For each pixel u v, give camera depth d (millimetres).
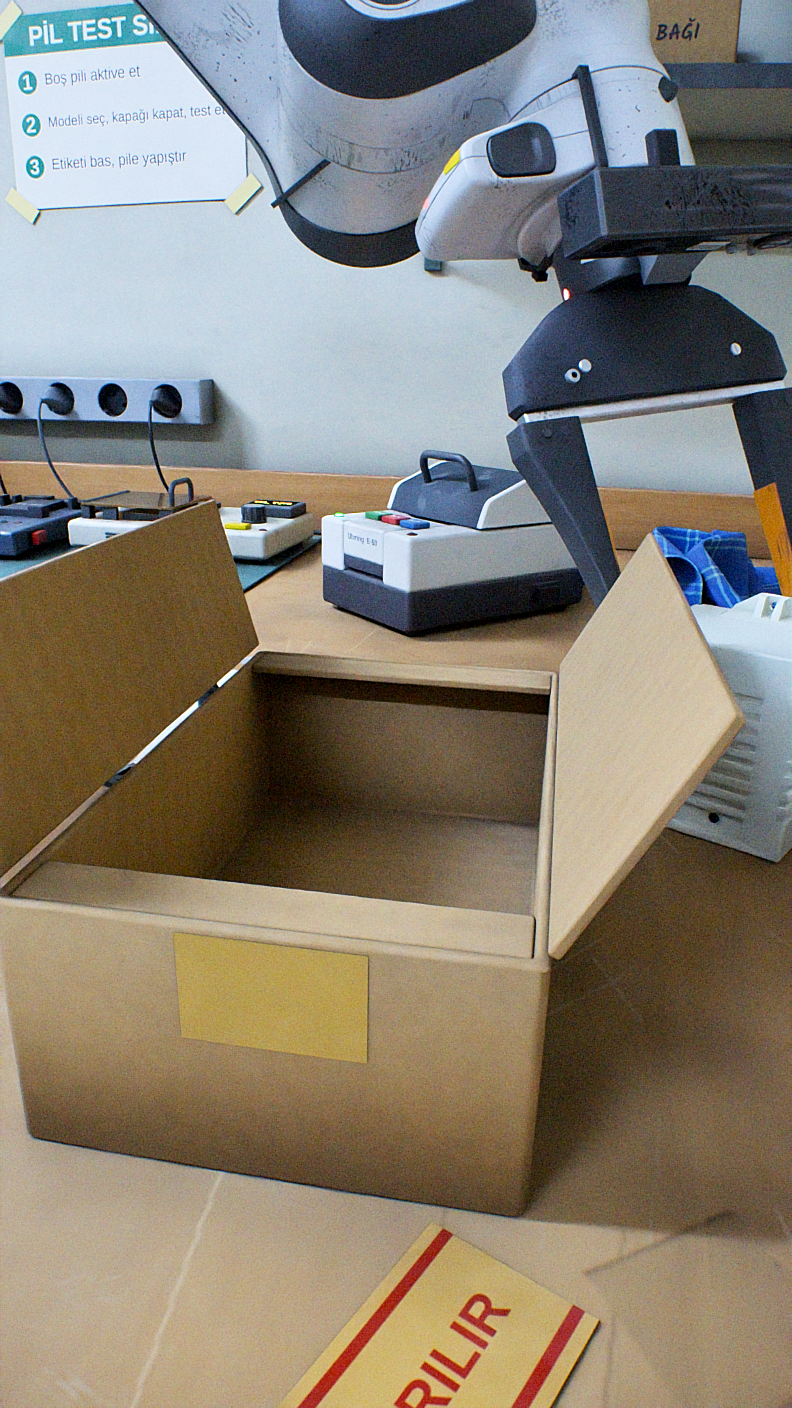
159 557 341
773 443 444
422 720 417
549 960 208
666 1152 250
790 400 449
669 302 430
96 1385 187
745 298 999
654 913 362
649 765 210
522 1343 197
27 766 246
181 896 228
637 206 349
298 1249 220
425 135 421
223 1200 232
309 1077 225
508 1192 226
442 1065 217
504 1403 185
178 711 334
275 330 1111
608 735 258
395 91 392
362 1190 234
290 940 213
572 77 396
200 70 506
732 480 1063
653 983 321
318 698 422
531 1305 206
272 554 939
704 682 206
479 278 1047
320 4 380
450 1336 199
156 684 322
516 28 390
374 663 408
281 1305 206
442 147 440
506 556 742
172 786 326
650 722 228
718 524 1055
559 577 785
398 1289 209
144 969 222
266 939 213
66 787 261
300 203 495
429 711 415
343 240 503
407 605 700
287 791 440
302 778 437
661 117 400
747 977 324
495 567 738
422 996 211
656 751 211
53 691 263
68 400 1151
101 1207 229
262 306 1105
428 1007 212
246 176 1058
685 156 406
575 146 392
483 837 410
